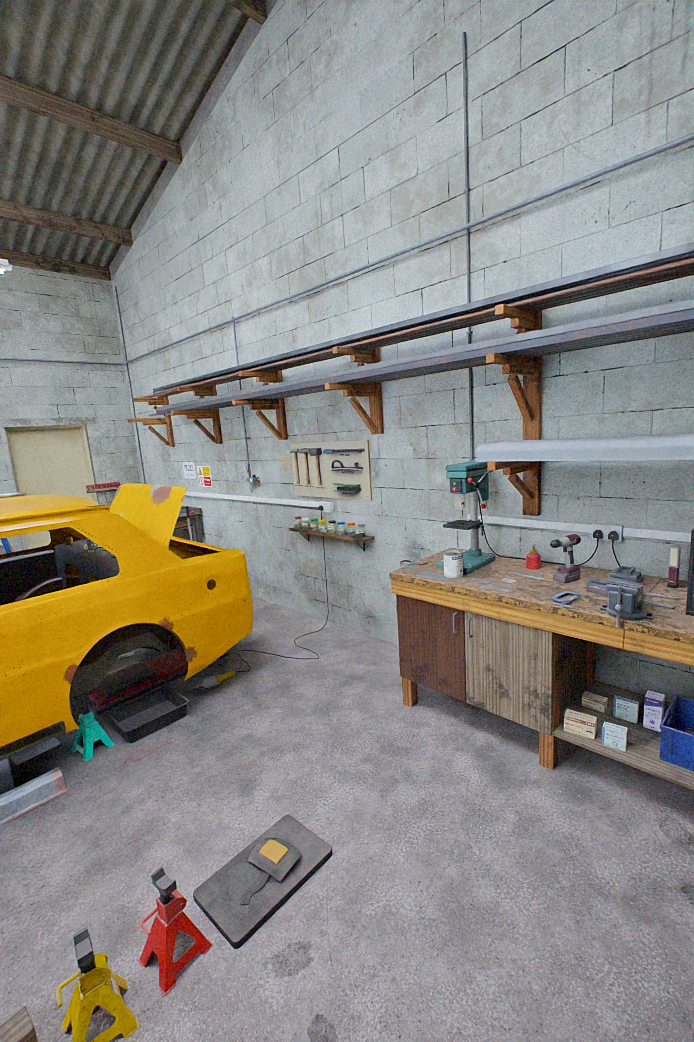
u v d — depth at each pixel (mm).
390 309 3335
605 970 1515
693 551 1922
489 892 1792
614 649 2688
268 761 2603
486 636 2489
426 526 3460
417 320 2840
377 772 2460
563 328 2152
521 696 2408
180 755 2706
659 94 2115
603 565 2646
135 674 3383
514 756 2504
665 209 2173
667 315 1879
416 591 2747
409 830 2093
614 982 1481
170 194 5032
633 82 2171
